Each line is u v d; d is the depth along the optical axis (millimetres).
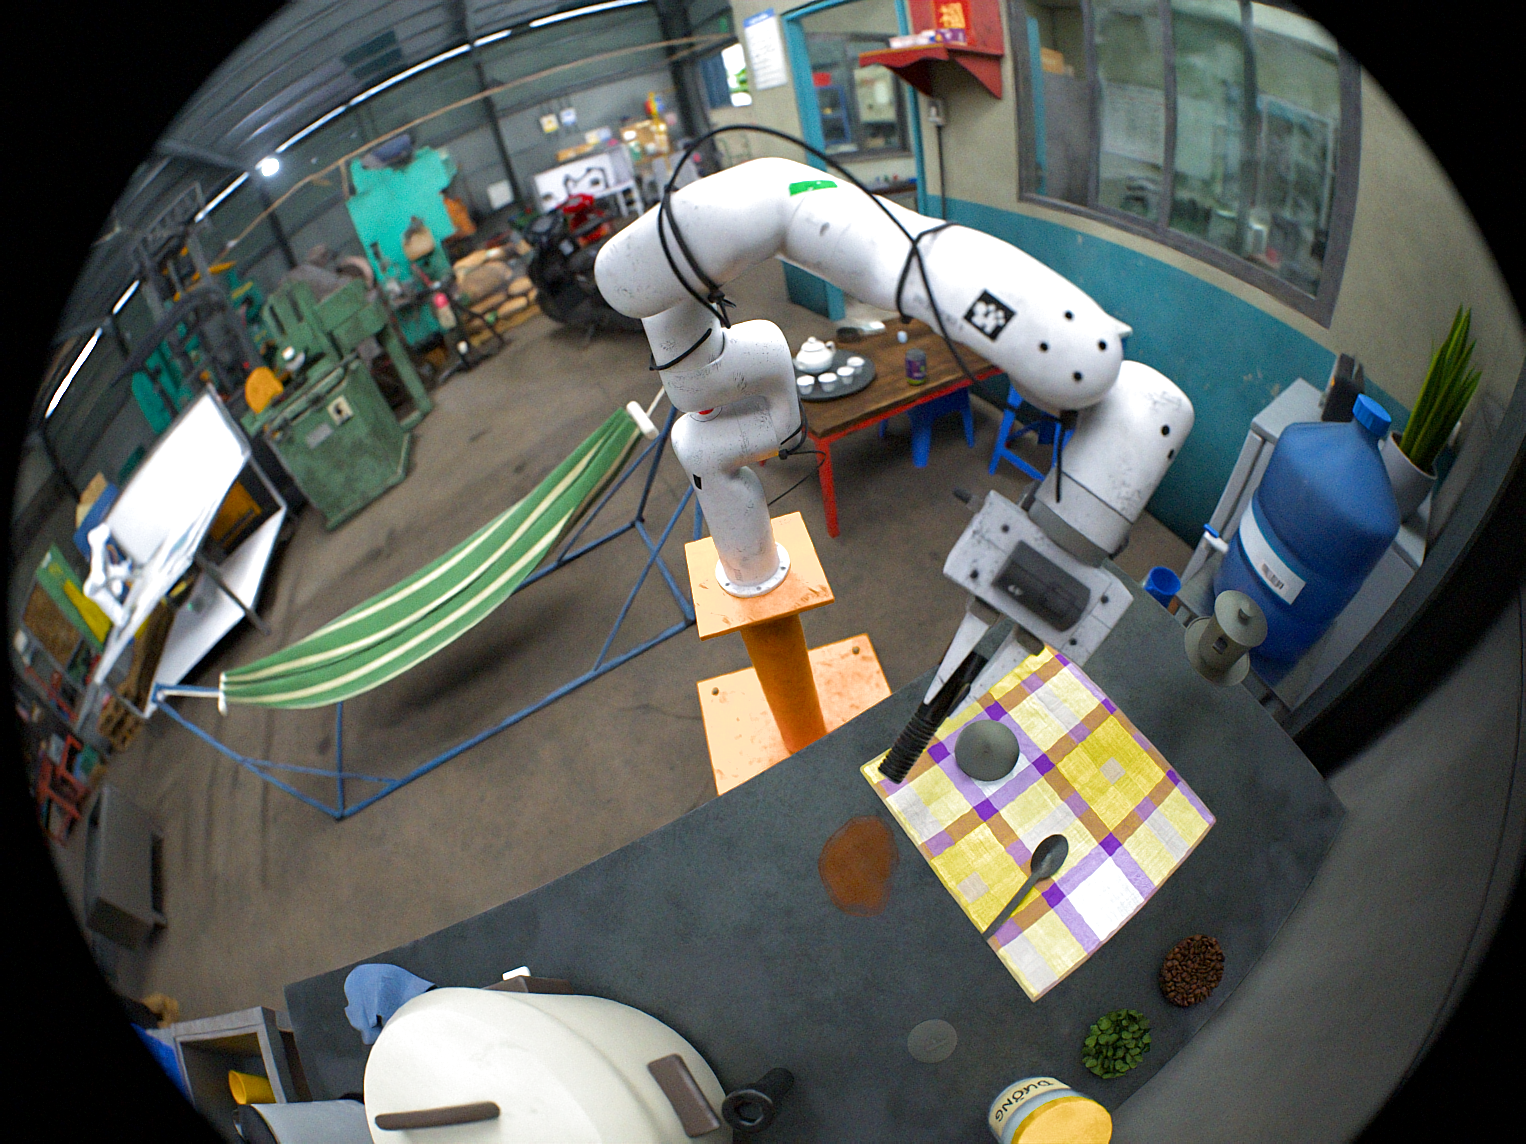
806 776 562
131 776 1627
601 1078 227
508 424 2978
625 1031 315
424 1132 160
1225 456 1308
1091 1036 322
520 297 4362
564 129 7141
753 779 568
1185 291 1128
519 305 4367
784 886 489
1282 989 232
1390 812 267
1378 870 224
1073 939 398
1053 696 567
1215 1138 131
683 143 8561
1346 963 175
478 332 4697
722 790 1368
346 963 1054
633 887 504
